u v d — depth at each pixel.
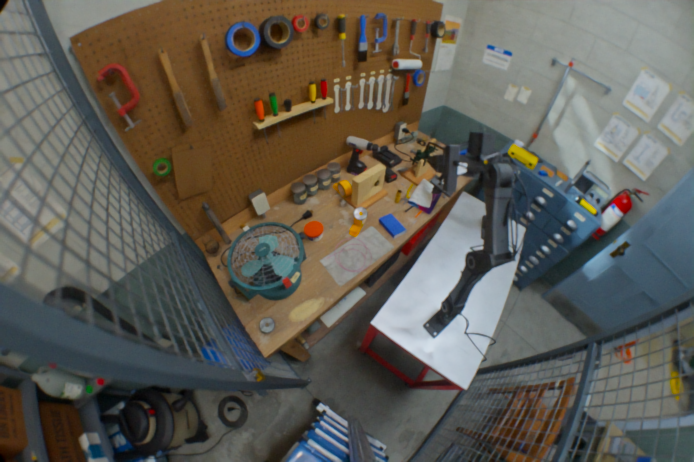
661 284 0.808
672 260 0.707
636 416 0.917
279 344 0.788
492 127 1.628
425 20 1.002
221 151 0.795
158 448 0.726
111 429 0.769
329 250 1.050
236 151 0.845
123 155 0.532
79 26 0.226
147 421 0.745
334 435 0.739
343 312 1.491
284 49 0.691
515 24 1.001
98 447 0.541
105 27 0.279
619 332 0.450
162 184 0.684
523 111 1.352
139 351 0.205
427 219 1.181
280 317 0.853
